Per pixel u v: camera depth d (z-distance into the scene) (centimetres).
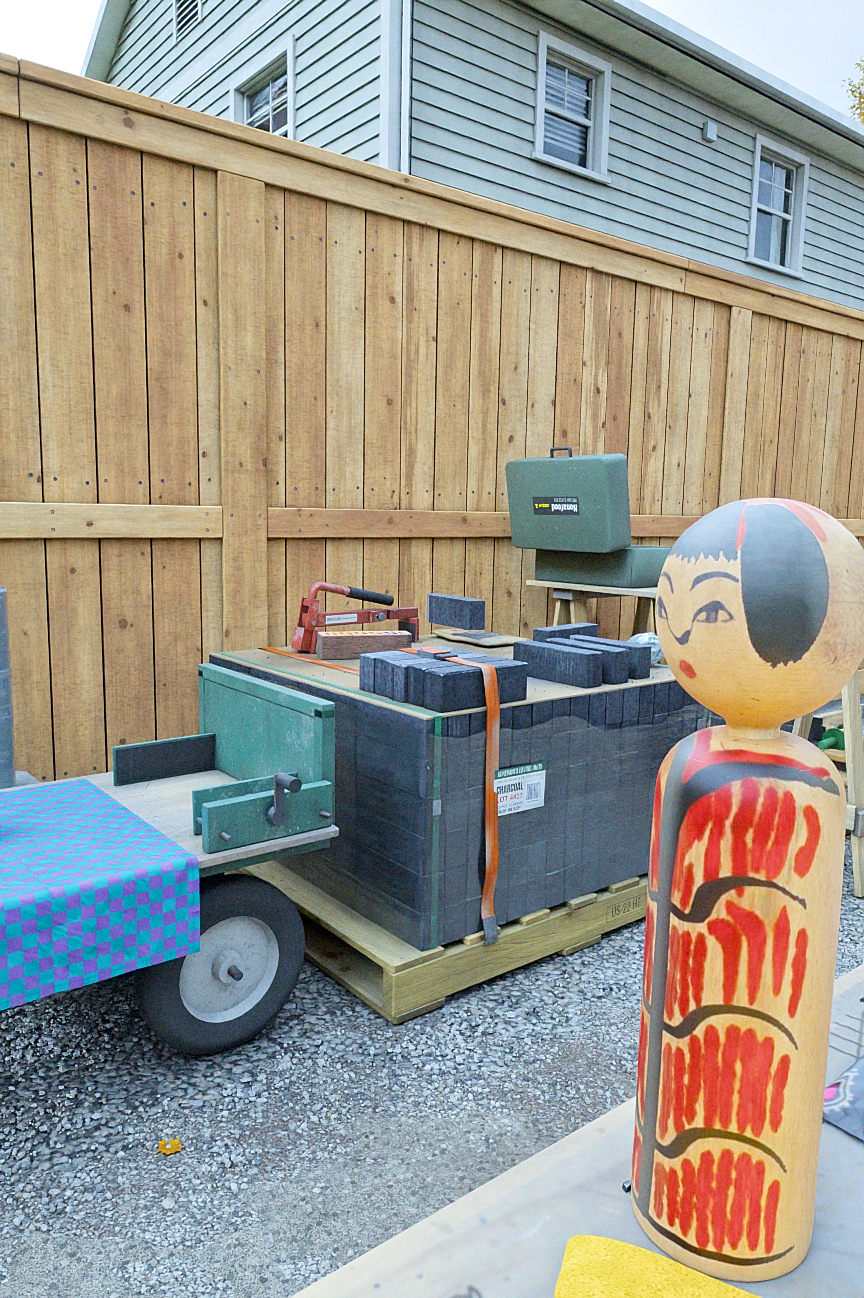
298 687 217.1
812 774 26.9
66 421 234.6
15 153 219.9
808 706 26.8
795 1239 28.7
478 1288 28.2
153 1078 164.2
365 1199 135.7
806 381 442.6
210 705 208.6
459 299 307.3
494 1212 31.2
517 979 201.6
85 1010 184.7
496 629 336.6
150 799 186.2
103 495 242.6
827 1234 30.5
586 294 343.7
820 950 27.3
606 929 220.1
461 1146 147.4
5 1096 158.4
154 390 247.7
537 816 202.3
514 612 341.1
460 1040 176.2
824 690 26.4
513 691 195.0
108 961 146.6
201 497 259.7
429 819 182.7
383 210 282.9
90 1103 157.0
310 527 280.8
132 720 255.3
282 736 183.2
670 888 28.3
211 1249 126.0
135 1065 167.9
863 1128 35.2
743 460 418.8
